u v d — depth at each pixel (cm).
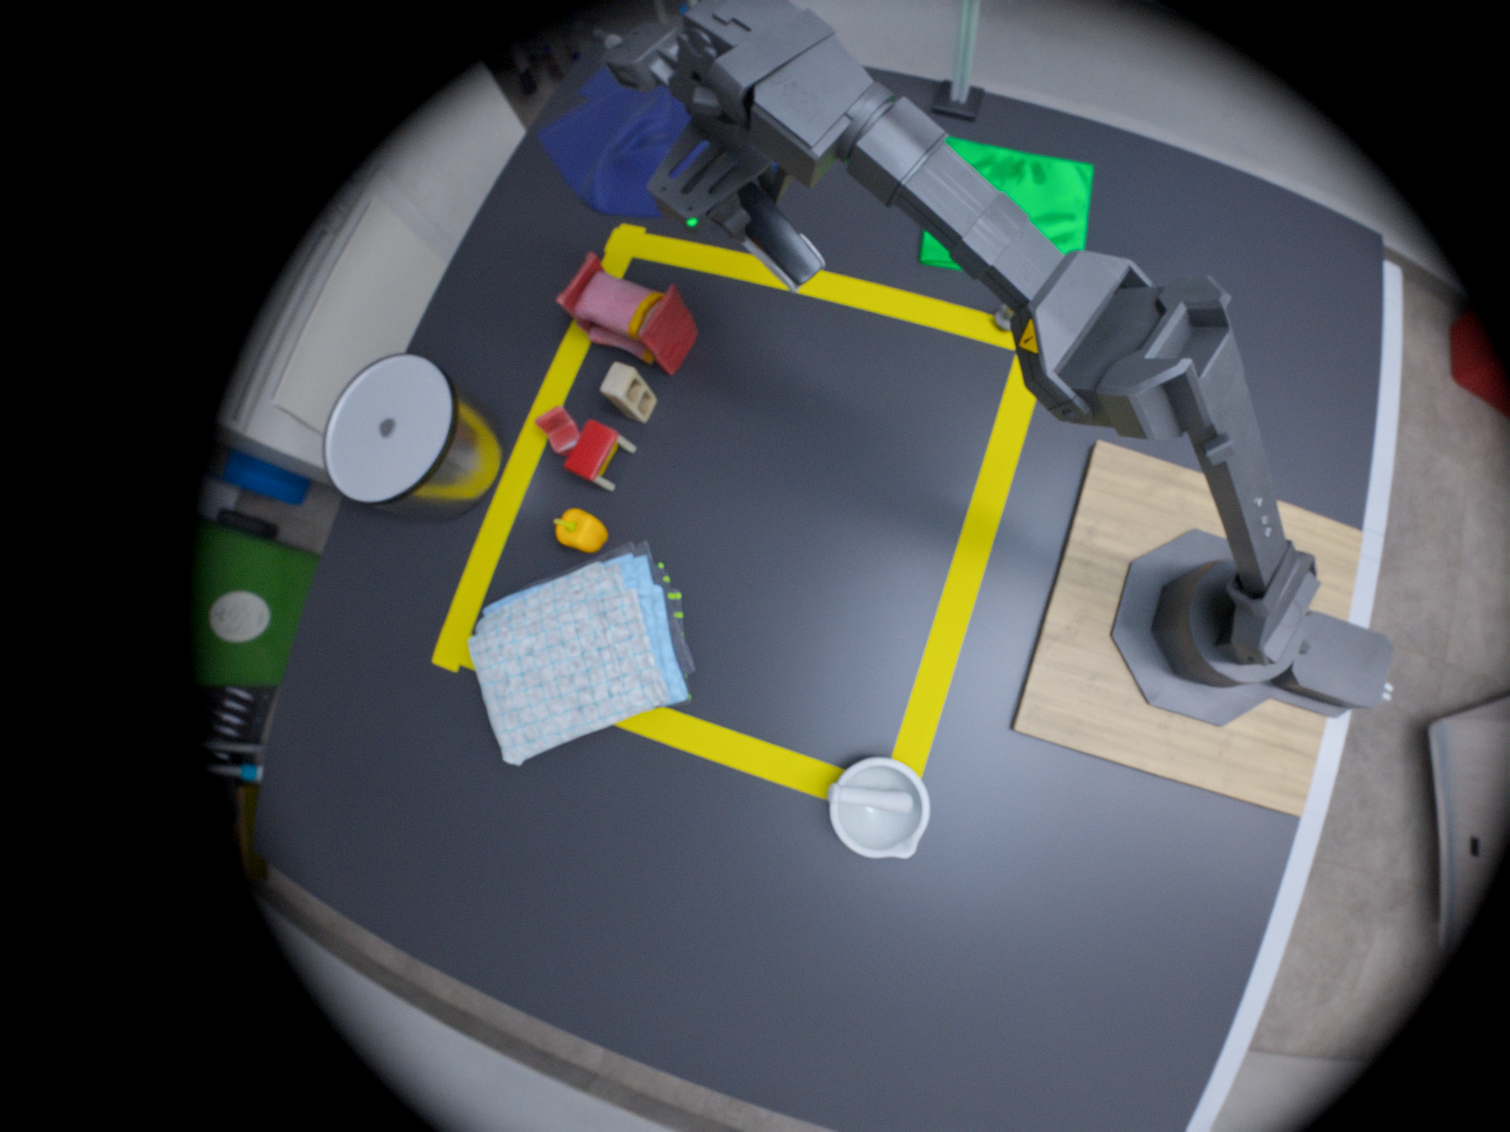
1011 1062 59.6
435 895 63.2
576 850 63.5
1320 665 56.6
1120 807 62.5
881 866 62.5
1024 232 32.6
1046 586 65.5
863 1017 60.7
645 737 64.8
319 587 67.9
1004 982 60.7
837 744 64.1
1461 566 145.6
